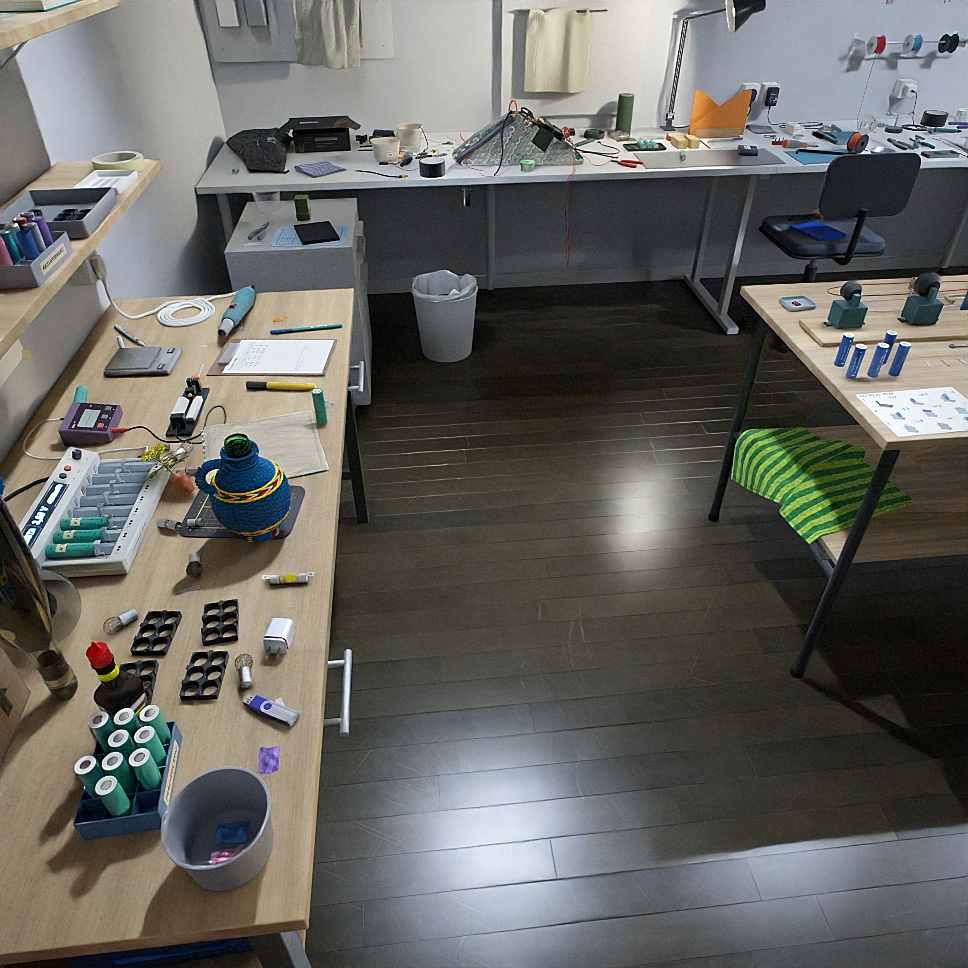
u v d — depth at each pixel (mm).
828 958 1348
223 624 987
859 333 1640
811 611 2009
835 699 1787
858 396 1452
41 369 1464
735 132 3126
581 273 3712
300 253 2316
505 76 3107
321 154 2959
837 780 1622
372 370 3060
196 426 1380
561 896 1435
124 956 1107
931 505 1759
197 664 947
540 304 3558
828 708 1767
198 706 897
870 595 2054
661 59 3149
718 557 2176
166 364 1537
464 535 2257
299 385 1471
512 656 1893
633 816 1560
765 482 1915
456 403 2855
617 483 2456
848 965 1339
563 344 3234
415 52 3036
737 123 3114
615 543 2226
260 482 1058
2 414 1315
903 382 1495
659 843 1515
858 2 3093
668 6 3029
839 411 2798
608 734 1714
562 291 3676
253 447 1057
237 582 1061
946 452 1979
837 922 1396
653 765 1652
